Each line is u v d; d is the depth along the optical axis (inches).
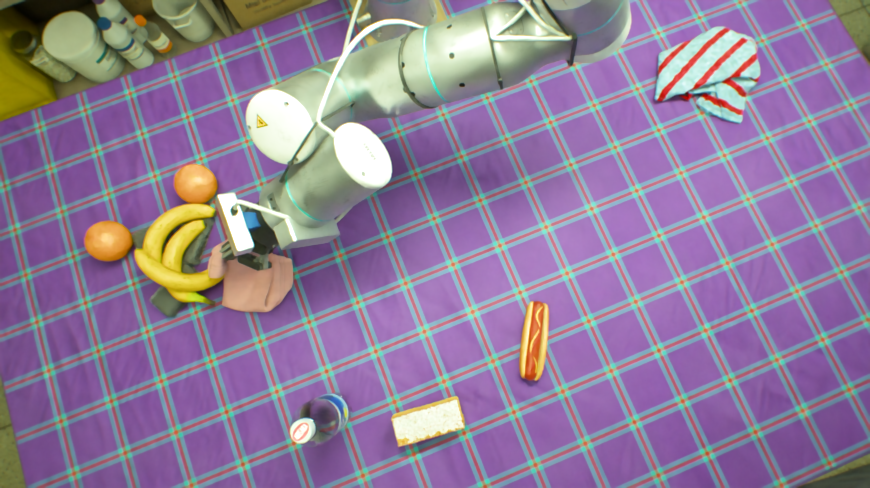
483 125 40.86
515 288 38.33
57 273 38.99
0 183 40.45
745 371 36.95
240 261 32.71
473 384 37.03
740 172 39.84
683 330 37.57
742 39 39.50
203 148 40.79
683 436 36.15
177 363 37.58
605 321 37.77
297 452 36.28
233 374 37.38
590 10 20.79
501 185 39.88
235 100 41.55
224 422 36.73
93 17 78.05
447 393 36.93
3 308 38.52
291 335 37.87
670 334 37.53
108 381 37.39
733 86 39.61
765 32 42.14
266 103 24.57
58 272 39.00
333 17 42.89
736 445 35.99
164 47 74.08
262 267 31.84
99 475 36.13
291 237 27.68
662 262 38.56
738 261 38.50
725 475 35.62
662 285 38.23
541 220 39.30
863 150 40.07
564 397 36.77
